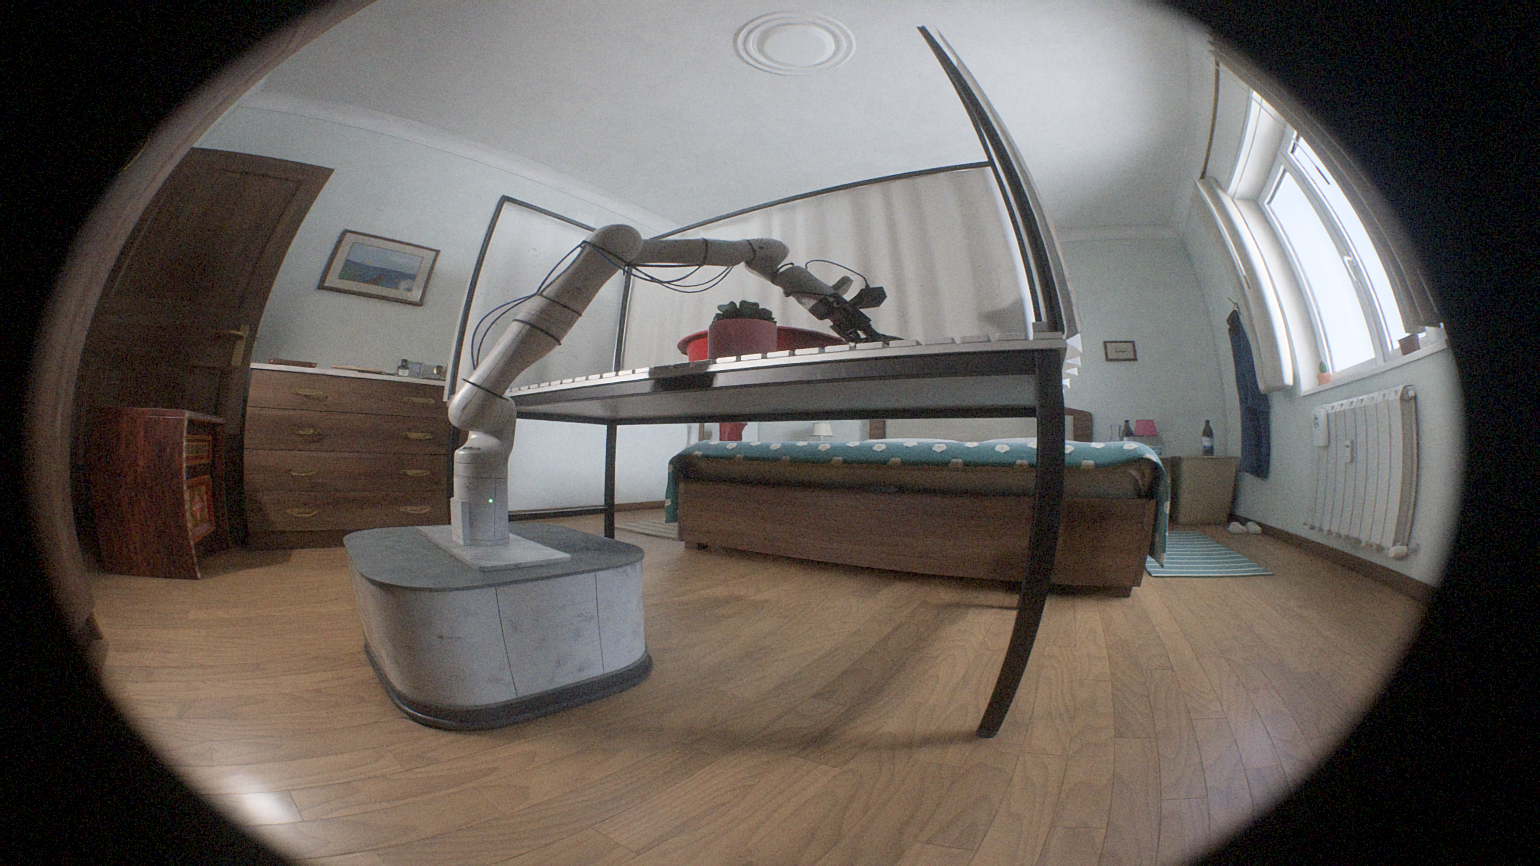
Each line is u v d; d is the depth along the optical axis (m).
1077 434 2.696
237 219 0.867
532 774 0.360
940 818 0.280
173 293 0.737
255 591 0.696
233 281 0.962
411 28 0.635
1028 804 0.269
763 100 1.641
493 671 0.477
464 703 0.441
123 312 0.544
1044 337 0.466
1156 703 0.415
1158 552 0.930
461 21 0.705
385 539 0.647
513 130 1.750
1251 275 1.188
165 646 0.282
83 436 0.452
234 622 0.504
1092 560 1.039
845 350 0.610
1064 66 0.931
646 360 1.884
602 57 1.208
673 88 1.523
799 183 2.549
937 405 1.100
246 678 0.344
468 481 0.664
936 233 1.237
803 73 1.383
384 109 1.223
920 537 1.346
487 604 0.489
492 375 0.659
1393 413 0.403
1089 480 1.102
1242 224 1.116
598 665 0.606
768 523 1.659
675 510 1.942
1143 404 2.470
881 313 1.357
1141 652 0.618
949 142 1.865
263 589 0.726
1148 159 1.460
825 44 1.113
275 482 1.082
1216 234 1.336
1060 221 2.553
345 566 1.091
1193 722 0.320
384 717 0.403
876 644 0.865
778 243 0.832
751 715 0.575
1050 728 0.437
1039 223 0.486
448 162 1.782
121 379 0.604
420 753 0.344
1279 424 1.337
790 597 1.230
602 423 1.839
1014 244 1.099
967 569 1.250
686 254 0.780
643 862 0.218
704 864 0.223
